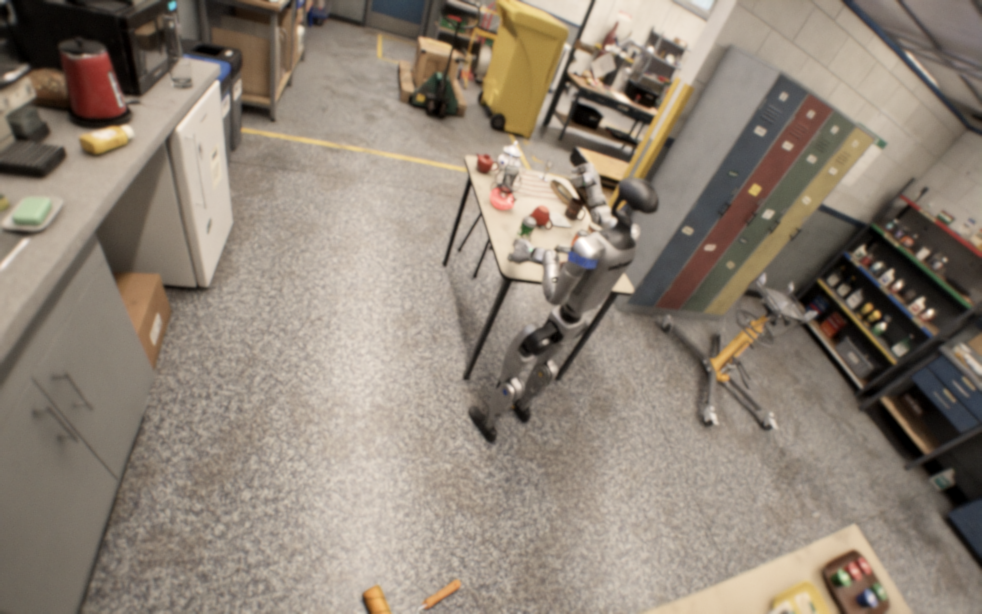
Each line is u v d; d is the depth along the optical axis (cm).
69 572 88.8
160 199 151.7
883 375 338.3
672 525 194.4
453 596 142.0
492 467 184.6
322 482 153.5
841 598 78.6
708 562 186.0
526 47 415.8
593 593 159.2
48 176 92.1
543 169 443.9
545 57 428.1
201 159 161.9
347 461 162.9
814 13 210.4
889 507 263.2
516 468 188.4
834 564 84.0
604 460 208.5
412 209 302.7
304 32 418.9
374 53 541.7
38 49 110.9
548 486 187.5
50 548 82.2
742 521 210.3
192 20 251.9
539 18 395.6
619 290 183.0
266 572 126.0
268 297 203.3
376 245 260.9
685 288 303.0
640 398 249.8
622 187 118.2
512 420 206.4
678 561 181.5
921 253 320.4
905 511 266.7
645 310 313.8
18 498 72.7
